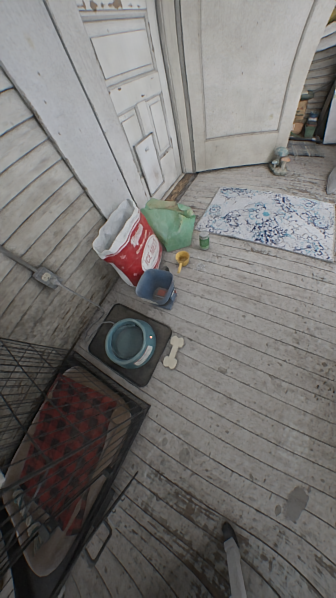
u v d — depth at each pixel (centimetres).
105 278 97.3
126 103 74.2
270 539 41.0
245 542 41.9
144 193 97.2
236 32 65.0
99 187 70.1
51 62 36.1
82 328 93.5
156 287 87.2
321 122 128.2
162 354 78.7
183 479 54.7
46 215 57.1
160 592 40.4
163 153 118.9
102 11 48.2
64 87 41.4
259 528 42.9
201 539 44.6
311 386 59.0
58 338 80.8
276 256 88.8
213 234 106.5
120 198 83.2
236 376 67.4
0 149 37.5
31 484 57.5
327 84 120.0
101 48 52.4
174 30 66.7
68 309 80.9
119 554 46.2
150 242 84.2
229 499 48.8
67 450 63.0
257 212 105.4
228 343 74.3
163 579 41.5
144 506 52.6
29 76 33.9
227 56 72.9
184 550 43.9
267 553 39.6
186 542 44.9
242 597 28.4
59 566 46.7
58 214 60.7
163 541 46.1
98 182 68.7
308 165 121.5
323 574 36.1
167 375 73.9
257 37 65.7
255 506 46.1
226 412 62.3
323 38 91.2
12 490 56.8
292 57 69.9
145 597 40.6
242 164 133.5
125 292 100.9
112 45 54.9
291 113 93.5
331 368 59.8
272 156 123.6
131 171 81.8
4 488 15.4
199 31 65.3
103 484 57.5
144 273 78.9
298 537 39.7
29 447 65.0
